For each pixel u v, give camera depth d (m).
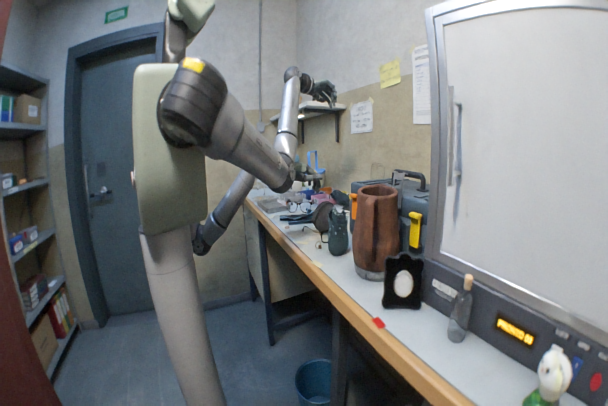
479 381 0.233
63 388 0.681
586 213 0.127
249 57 1.778
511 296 0.252
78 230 1.224
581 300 0.129
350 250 0.712
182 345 0.506
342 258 0.664
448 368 0.275
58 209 1.083
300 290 1.685
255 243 1.571
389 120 1.081
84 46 0.982
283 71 1.949
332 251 0.672
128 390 0.984
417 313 0.411
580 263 0.136
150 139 0.356
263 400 1.168
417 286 0.417
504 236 0.268
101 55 1.181
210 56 1.617
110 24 1.084
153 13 1.278
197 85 0.298
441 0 0.660
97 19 0.993
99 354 1.134
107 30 1.083
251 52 1.777
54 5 0.624
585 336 0.111
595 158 0.105
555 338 0.164
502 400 0.187
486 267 0.302
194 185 0.450
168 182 0.402
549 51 0.145
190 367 0.524
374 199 0.483
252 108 1.879
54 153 0.995
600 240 0.102
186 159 0.421
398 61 0.955
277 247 1.538
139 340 1.428
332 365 0.664
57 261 1.104
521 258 0.238
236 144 0.417
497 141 0.264
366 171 1.299
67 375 0.793
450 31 0.301
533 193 0.214
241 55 1.742
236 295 2.068
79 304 1.264
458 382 0.246
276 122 2.006
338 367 0.636
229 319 1.855
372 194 0.592
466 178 0.330
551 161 0.179
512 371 0.219
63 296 1.065
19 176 0.688
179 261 0.491
